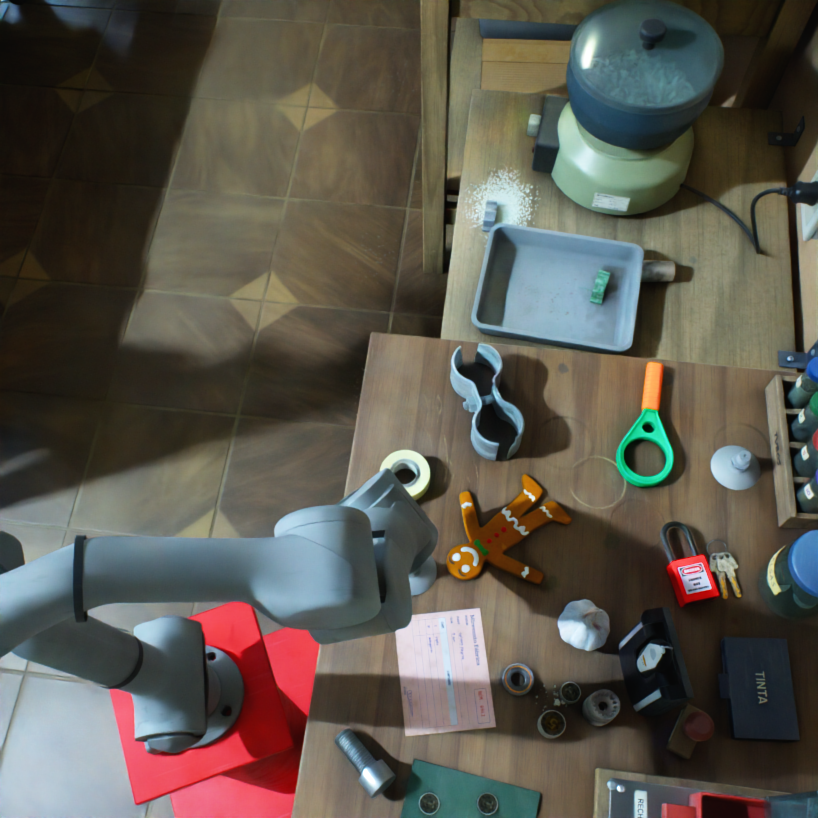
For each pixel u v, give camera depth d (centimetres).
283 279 206.0
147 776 93.6
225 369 196.8
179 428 191.3
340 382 194.5
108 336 201.3
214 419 191.9
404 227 211.0
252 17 240.7
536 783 87.6
